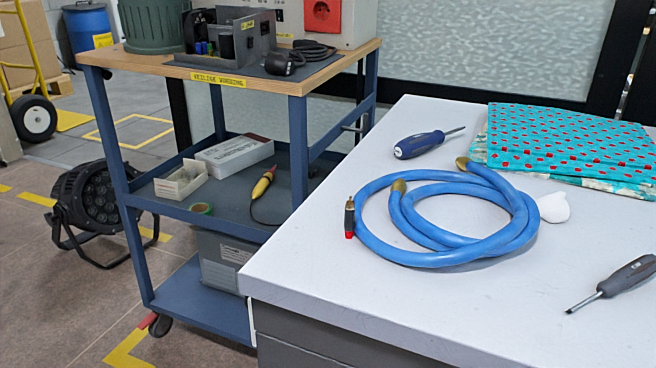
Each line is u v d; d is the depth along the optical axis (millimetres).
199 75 814
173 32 918
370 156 691
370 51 1023
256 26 849
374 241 478
